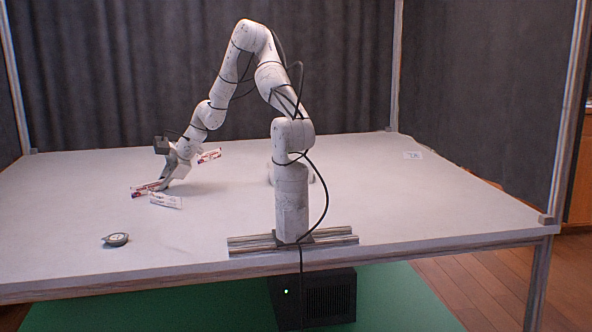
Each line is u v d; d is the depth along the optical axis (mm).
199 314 2134
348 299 2020
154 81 2335
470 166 1928
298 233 1271
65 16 2181
